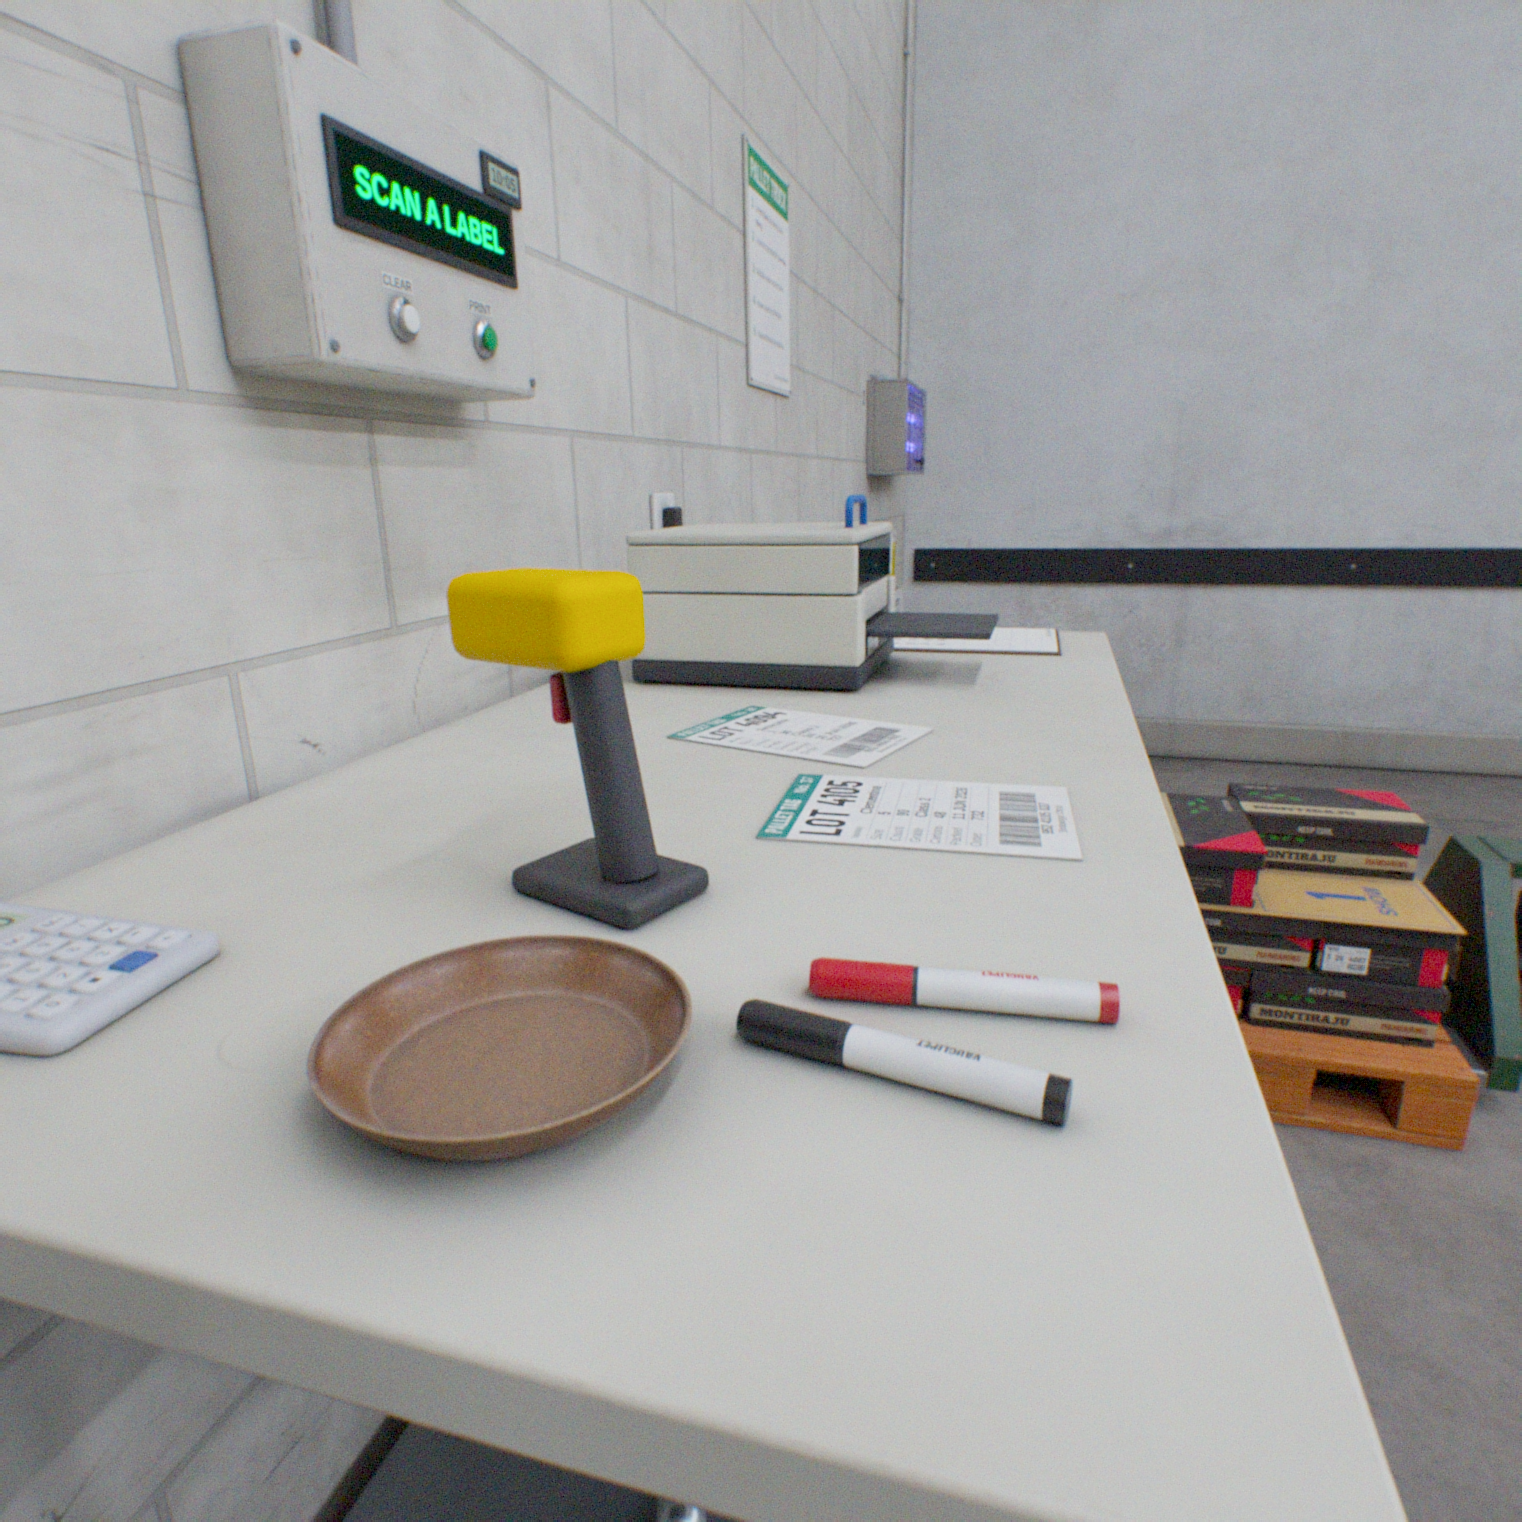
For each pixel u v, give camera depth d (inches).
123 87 24.78
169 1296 11.62
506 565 43.71
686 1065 15.41
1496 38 123.37
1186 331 142.04
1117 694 41.37
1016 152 142.11
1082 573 154.31
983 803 27.42
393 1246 11.82
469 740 35.86
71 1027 16.12
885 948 19.16
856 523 48.93
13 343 22.57
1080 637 56.56
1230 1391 9.73
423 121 30.87
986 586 160.25
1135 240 140.78
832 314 102.14
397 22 34.53
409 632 37.32
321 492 32.37
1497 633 141.04
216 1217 12.36
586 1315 10.78
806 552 41.39
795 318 88.17
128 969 17.75
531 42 43.02
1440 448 136.93
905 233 139.42
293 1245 11.87
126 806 26.13
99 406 24.69
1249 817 73.66
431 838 25.76
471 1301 10.99
